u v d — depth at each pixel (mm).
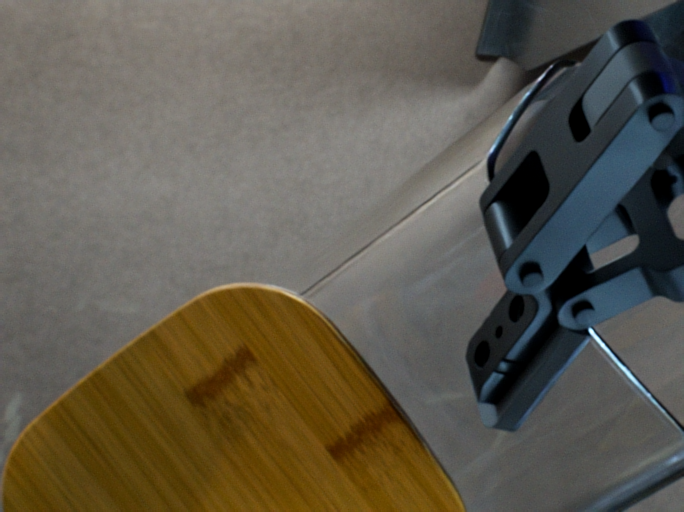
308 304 393
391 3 781
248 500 398
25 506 403
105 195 720
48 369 737
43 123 685
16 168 685
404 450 393
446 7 805
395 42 793
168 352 395
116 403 398
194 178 747
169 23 705
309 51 761
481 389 373
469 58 829
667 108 318
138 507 401
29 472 402
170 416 397
